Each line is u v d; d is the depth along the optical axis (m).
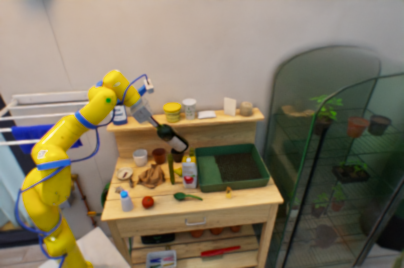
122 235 1.301
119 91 0.877
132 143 1.568
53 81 1.325
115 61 1.309
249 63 1.403
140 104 0.928
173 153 1.583
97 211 1.899
